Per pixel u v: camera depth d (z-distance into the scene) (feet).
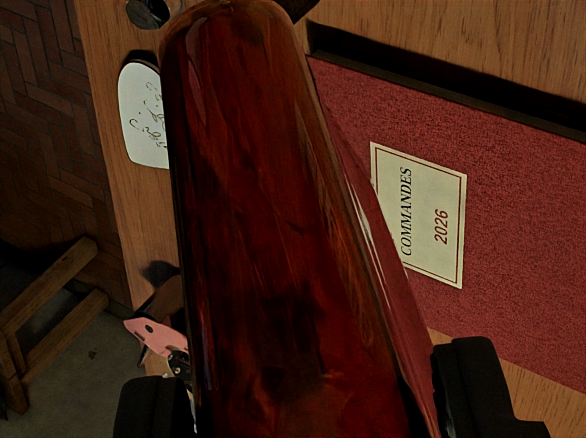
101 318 10.841
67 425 9.929
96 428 9.903
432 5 2.190
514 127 2.151
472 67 2.231
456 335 2.678
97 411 10.037
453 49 2.230
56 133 9.307
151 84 2.869
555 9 2.028
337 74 2.346
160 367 3.953
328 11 2.366
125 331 10.718
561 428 2.811
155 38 2.772
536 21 2.070
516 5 2.073
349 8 2.325
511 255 2.385
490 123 2.180
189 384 3.537
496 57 2.179
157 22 2.641
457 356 0.589
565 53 2.077
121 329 10.737
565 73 2.106
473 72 2.238
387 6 2.260
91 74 3.038
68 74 8.636
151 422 0.574
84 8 2.866
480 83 2.245
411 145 2.351
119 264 10.124
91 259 10.391
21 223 10.768
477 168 2.280
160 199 3.239
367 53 2.377
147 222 3.365
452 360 0.590
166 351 3.406
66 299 11.025
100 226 9.884
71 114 8.982
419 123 2.295
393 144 2.381
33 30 8.530
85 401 10.118
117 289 10.467
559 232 2.259
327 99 2.413
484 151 2.238
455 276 2.538
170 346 3.394
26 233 10.846
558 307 2.403
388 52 2.339
